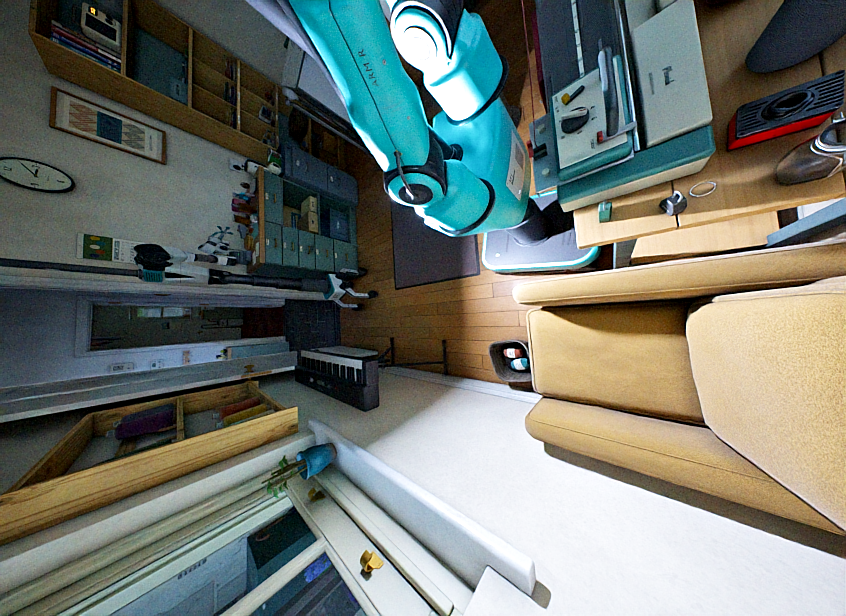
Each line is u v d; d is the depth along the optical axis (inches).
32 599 16.78
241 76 81.40
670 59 14.13
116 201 61.78
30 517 19.13
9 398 41.08
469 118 20.14
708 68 15.10
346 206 96.47
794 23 11.20
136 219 64.14
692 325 20.57
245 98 80.70
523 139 51.48
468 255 60.66
